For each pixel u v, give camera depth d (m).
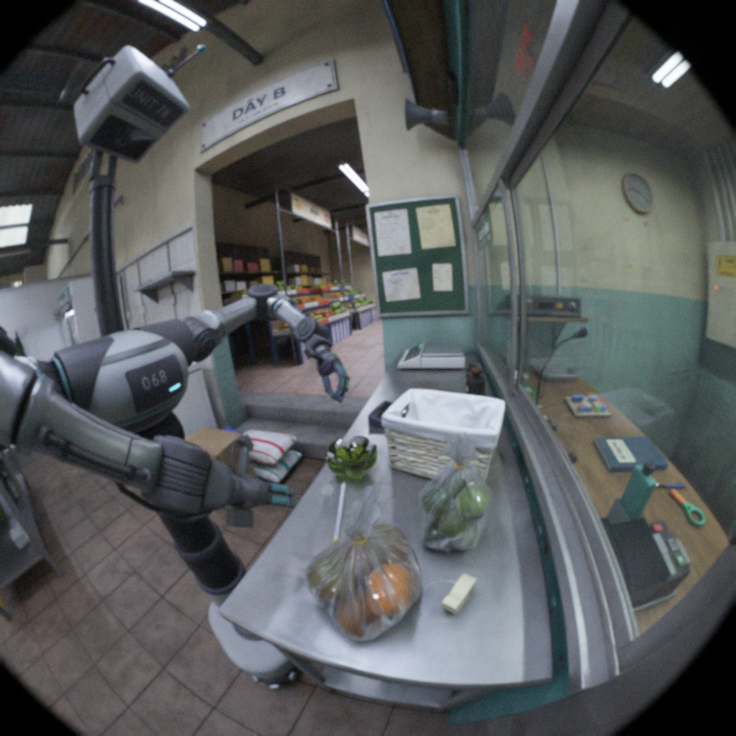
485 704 0.206
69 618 0.452
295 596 0.295
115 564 0.938
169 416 0.470
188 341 0.479
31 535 0.591
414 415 0.633
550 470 0.386
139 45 1.027
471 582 0.240
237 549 1.228
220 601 0.498
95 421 0.138
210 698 0.394
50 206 2.945
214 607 0.669
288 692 0.486
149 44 1.107
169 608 0.780
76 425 0.120
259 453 1.768
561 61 0.108
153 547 1.147
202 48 0.243
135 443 0.163
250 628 0.237
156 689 0.344
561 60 0.106
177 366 0.405
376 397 0.993
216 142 1.557
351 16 0.877
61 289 2.283
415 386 1.052
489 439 0.415
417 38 0.490
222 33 0.766
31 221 2.751
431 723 0.320
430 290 1.436
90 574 0.795
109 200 0.310
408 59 0.624
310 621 0.254
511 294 0.644
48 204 2.829
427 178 1.250
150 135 0.312
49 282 2.074
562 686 0.083
